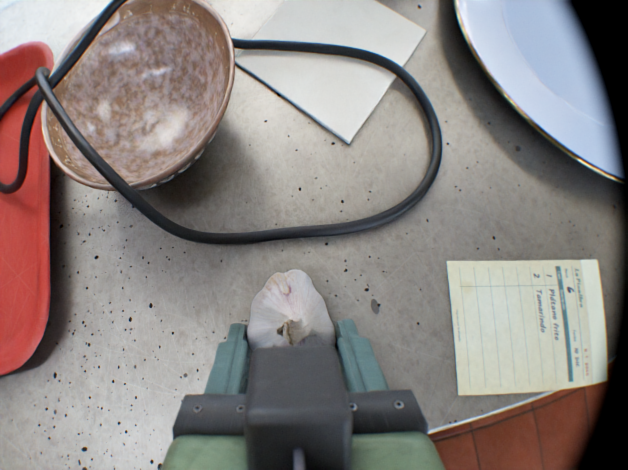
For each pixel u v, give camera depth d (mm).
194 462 109
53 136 240
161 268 265
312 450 95
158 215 219
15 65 339
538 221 229
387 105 272
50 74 249
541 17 266
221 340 243
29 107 238
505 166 244
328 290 241
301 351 122
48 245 263
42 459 239
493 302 220
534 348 207
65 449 239
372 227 244
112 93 284
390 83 273
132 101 288
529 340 209
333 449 95
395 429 114
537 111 232
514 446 1057
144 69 288
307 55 292
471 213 239
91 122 272
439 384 214
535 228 228
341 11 300
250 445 98
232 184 274
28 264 281
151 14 267
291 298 201
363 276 240
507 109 255
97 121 276
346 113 271
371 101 271
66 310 268
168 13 264
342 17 298
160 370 244
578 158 214
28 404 252
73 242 283
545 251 223
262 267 253
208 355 242
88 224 285
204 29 254
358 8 298
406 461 100
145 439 233
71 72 261
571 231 223
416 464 98
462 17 260
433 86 271
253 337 204
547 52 255
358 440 110
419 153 257
